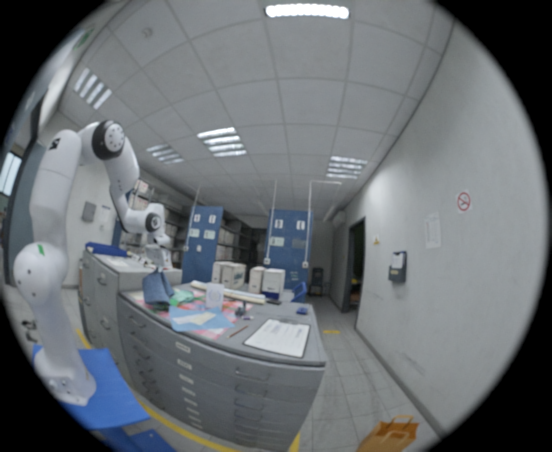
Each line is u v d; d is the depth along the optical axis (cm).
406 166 127.4
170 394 37.4
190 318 59.1
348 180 262.2
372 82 81.4
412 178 118.8
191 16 32.0
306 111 135.8
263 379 34.2
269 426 28.6
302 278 239.5
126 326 49.6
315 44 62.0
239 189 367.4
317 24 43.9
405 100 83.2
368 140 155.7
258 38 61.5
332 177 262.7
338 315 297.5
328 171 245.8
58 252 12.1
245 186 347.3
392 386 62.3
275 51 73.2
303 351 44.5
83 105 66.1
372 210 227.4
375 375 88.0
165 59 66.3
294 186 321.3
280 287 137.1
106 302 55.4
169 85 97.4
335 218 434.4
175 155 233.3
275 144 198.0
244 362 39.7
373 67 66.6
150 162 248.4
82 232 144.6
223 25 47.0
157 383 39.7
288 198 391.8
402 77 62.3
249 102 130.9
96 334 52.7
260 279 135.9
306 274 239.8
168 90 103.4
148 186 286.9
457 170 56.2
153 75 79.3
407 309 103.2
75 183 121.4
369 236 233.6
